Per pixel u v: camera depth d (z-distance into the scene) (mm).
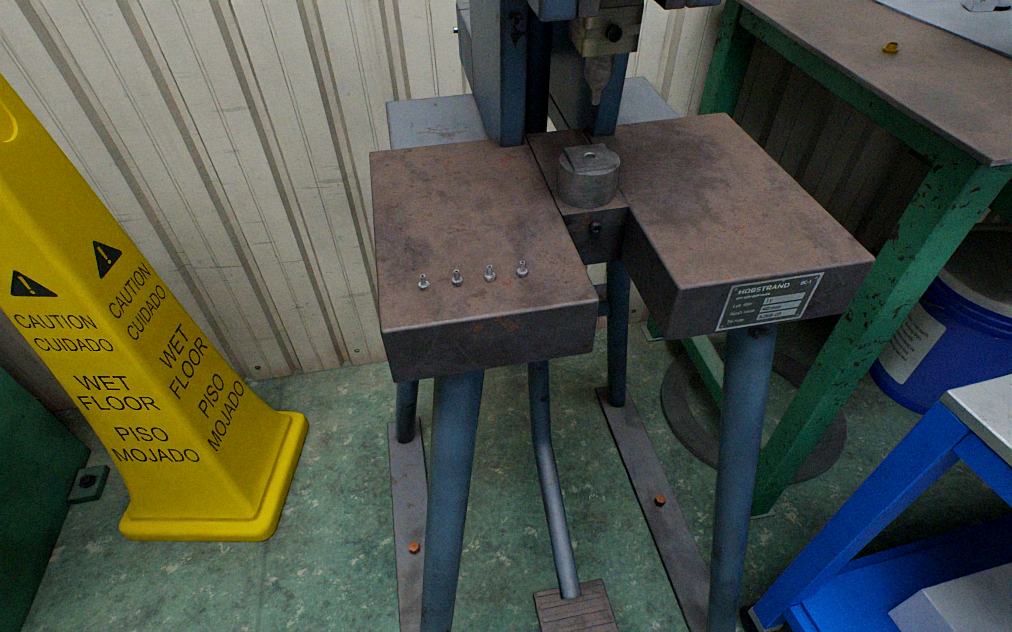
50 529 1179
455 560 659
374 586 1119
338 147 1090
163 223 1138
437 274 438
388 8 944
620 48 407
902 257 714
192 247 1168
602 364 1504
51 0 846
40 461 1178
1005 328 1150
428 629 753
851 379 874
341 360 1504
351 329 1418
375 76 998
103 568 1153
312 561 1154
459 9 736
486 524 1203
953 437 555
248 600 1105
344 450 1332
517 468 1294
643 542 1174
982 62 707
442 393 491
